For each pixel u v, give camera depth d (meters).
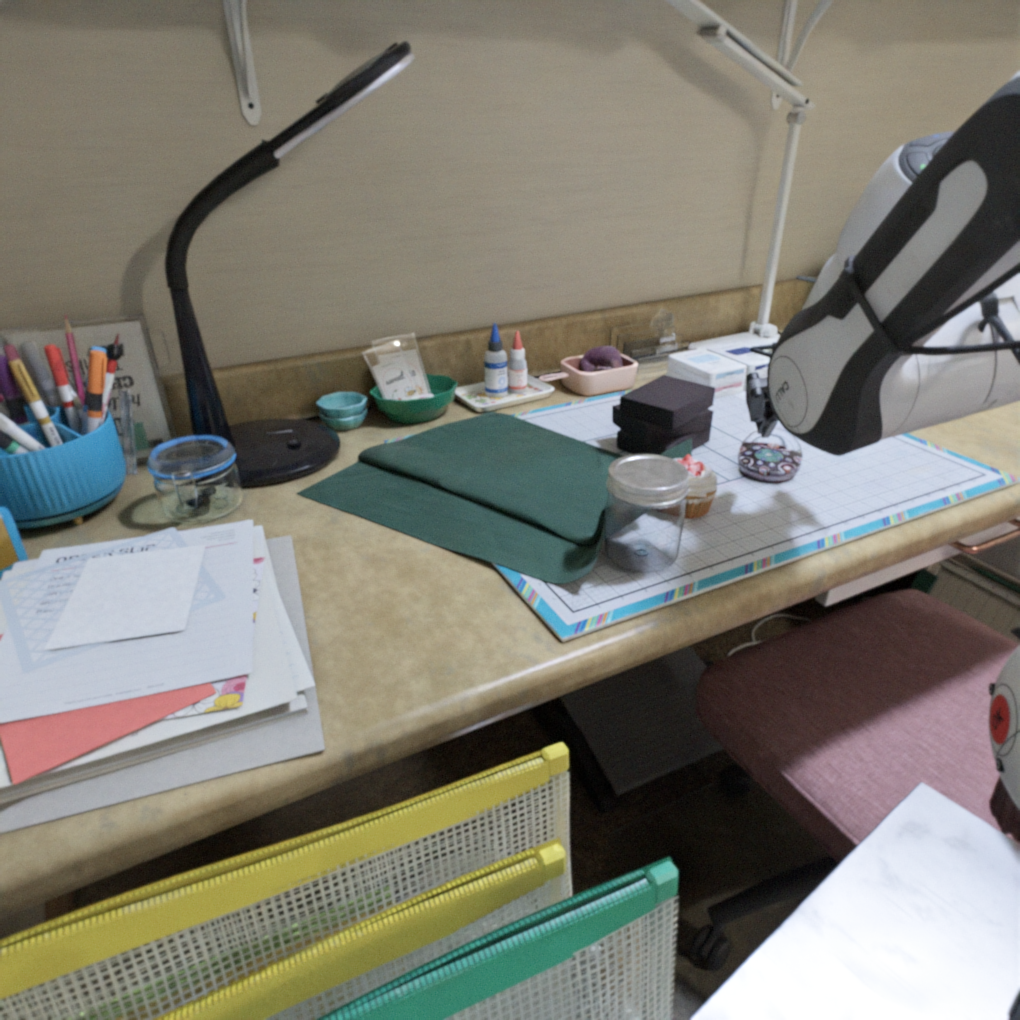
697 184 1.217
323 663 0.601
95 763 0.504
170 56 0.825
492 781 0.250
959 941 0.570
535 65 1.013
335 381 1.051
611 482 0.674
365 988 0.232
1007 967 0.553
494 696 0.576
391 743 0.543
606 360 1.139
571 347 1.214
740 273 1.342
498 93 1.006
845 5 1.203
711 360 1.108
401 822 0.239
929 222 0.368
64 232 0.849
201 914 0.219
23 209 0.823
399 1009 0.183
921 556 0.874
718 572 0.697
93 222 0.857
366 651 0.613
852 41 1.239
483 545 0.740
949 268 0.363
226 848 1.271
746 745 0.949
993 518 0.829
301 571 0.716
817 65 1.227
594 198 1.141
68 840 0.463
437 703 0.561
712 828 1.295
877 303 0.411
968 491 0.831
